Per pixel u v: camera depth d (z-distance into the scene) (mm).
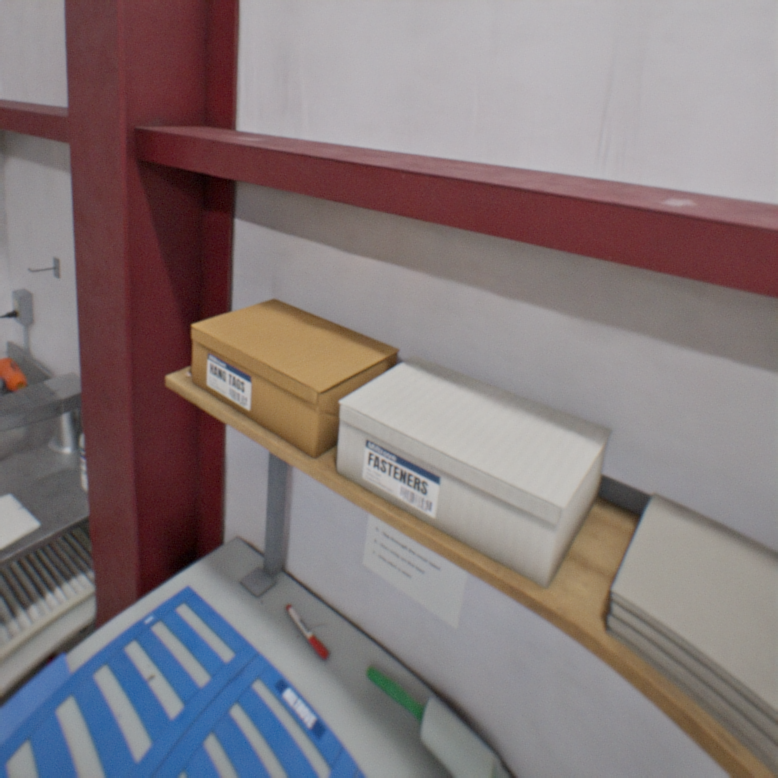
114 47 1027
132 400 1296
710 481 738
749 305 689
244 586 1244
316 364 880
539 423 753
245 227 1288
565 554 664
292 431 853
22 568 1677
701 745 531
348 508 1175
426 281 991
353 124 1056
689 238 555
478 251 921
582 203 619
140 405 1315
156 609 1169
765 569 621
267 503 1251
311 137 1127
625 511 746
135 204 1212
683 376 746
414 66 959
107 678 1039
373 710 1010
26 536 1388
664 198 641
